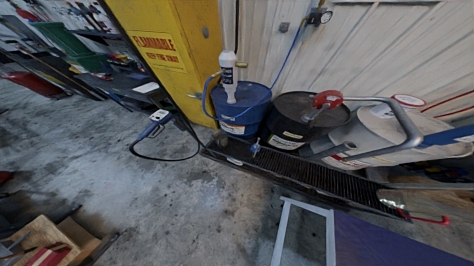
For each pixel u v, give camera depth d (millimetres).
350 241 460
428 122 736
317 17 601
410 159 642
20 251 771
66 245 800
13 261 733
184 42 666
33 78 2151
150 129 606
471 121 749
